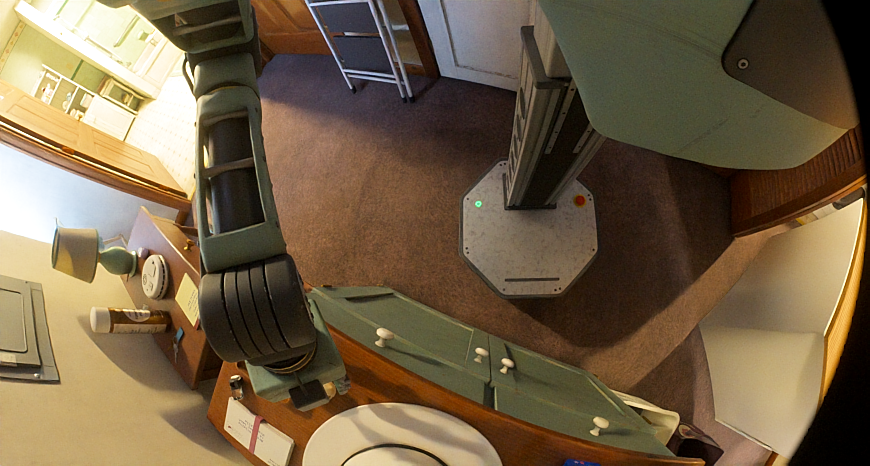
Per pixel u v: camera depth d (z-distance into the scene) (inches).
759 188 18.72
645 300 32.04
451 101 54.13
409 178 52.84
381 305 32.26
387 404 14.01
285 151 65.98
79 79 88.30
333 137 61.84
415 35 45.88
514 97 49.63
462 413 12.61
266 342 6.25
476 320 41.97
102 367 15.77
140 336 23.90
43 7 50.53
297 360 8.48
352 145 59.41
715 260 27.06
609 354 32.13
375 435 13.56
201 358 21.00
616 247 36.47
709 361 21.85
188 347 21.74
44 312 14.52
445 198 49.41
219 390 18.29
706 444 12.49
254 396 17.10
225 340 5.85
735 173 25.93
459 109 53.05
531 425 11.34
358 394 14.86
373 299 33.66
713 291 25.88
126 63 109.86
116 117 109.86
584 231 30.93
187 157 83.18
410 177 52.82
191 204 75.03
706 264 27.91
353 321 22.24
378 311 29.01
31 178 31.57
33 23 43.42
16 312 10.71
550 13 2.39
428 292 46.00
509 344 34.65
